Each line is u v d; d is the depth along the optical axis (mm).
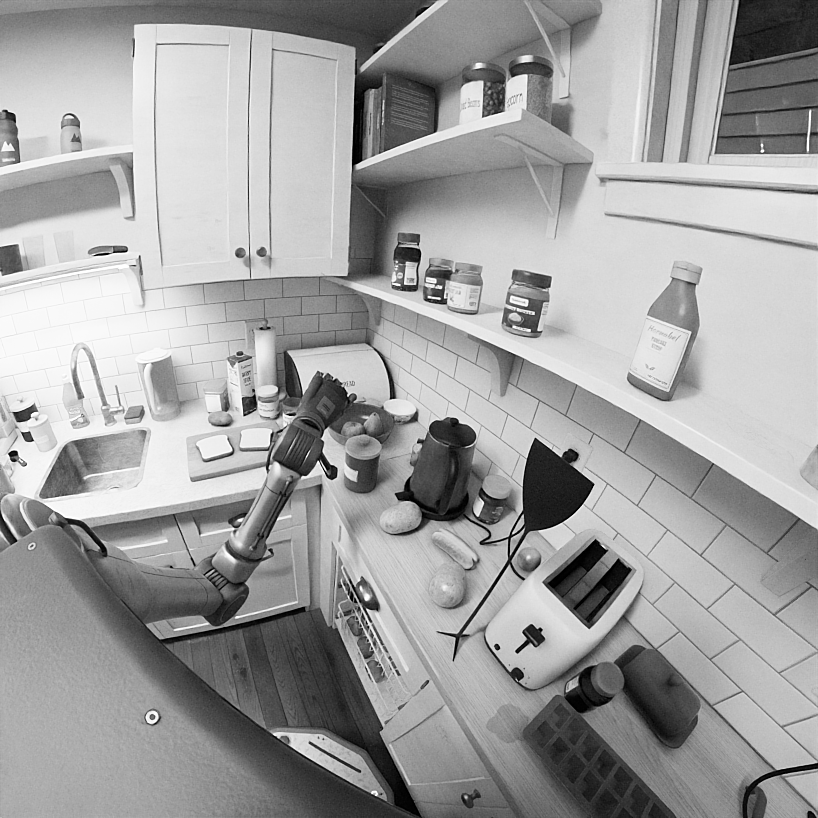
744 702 221
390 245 1178
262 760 65
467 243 813
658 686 299
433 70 632
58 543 125
